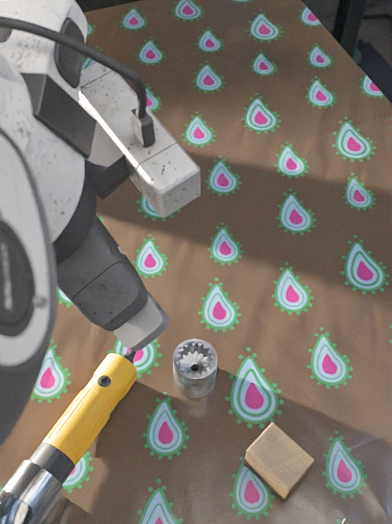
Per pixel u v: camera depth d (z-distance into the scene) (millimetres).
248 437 638
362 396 667
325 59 1009
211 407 657
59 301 730
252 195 833
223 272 759
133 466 619
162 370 681
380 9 2648
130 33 1041
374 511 598
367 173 860
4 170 175
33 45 265
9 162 181
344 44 1668
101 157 313
